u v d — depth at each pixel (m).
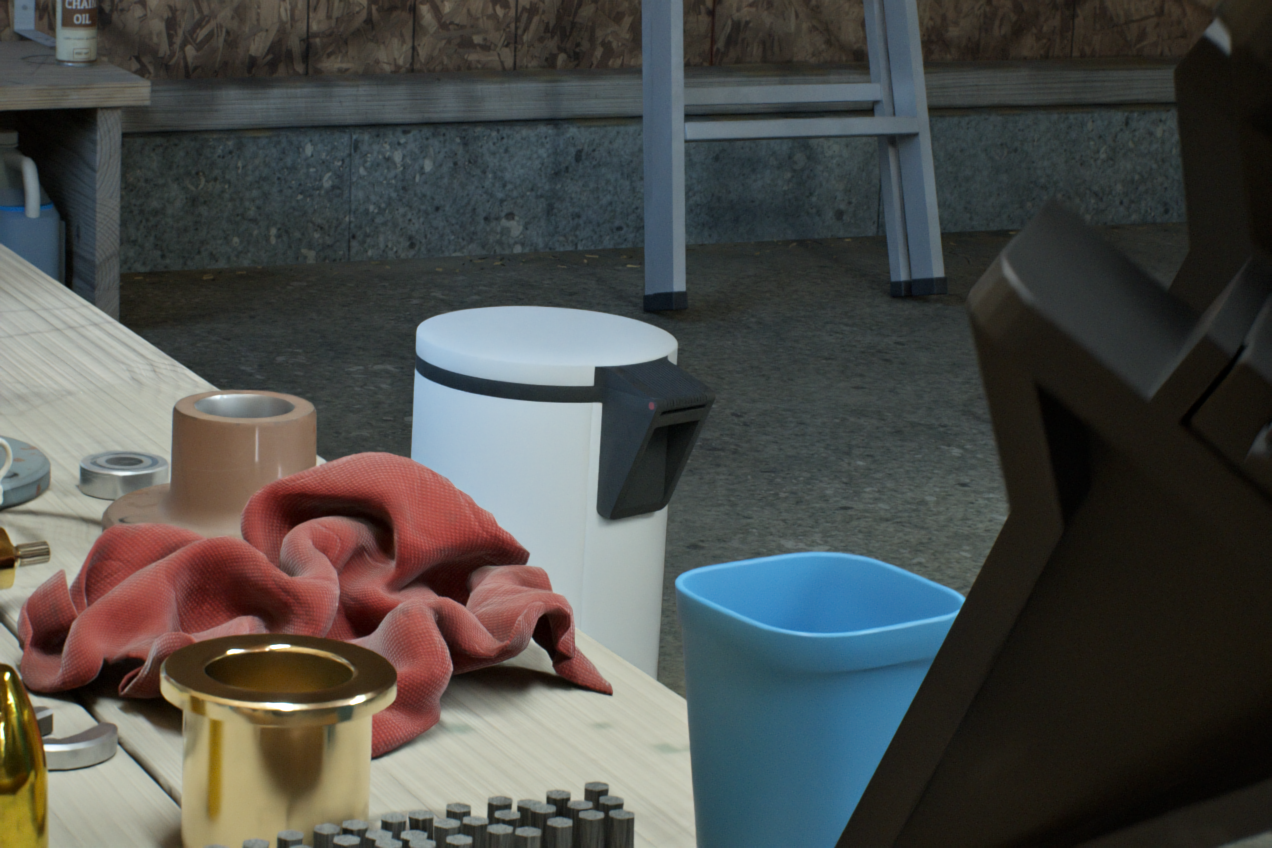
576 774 0.988
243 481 1.186
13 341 1.524
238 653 0.917
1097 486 0.306
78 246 5.184
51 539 1.207
